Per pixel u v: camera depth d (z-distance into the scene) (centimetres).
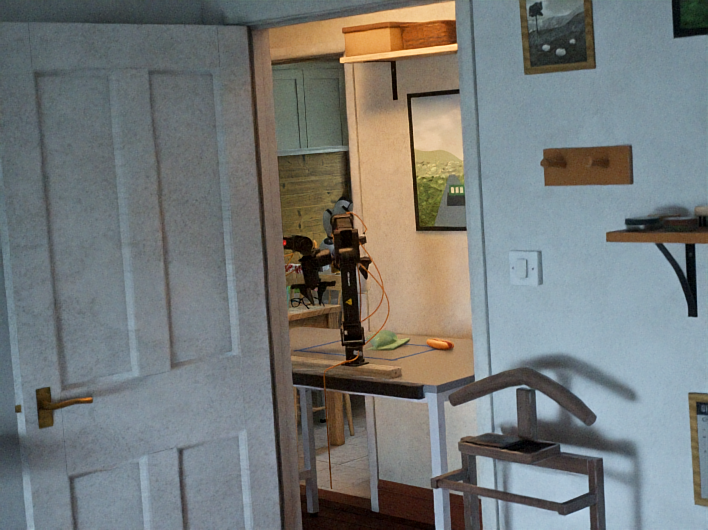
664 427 301.6
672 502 302.5
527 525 333.3
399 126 538.6
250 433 390.5
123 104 356.0
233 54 381.5
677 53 288.2
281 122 958.3
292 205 905.6
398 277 548.9
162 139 367.0
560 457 298.6
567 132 310.8
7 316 353.8
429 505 549.5
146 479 365.4
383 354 484.0
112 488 359.2
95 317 353.7
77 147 348.2
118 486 360.5
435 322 537.4
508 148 323.6
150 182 362.9
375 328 561.8
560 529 326.1
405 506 559.4
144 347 363.3
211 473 382.7
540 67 313.0
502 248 328.5
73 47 344.7
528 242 322.6
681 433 298.7
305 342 523.2
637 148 298.0
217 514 384.7
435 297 535.8
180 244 372.4
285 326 405.1
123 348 360.2
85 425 350.9
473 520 321.1
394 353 484.7
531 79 316.3
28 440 339.1
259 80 393.1
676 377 297.9
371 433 569.0
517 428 331.9
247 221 387.1
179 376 371.8
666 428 301.3
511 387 331.7
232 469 388.1
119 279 358.6
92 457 352.7
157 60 363.2
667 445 301.6
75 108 347.4
